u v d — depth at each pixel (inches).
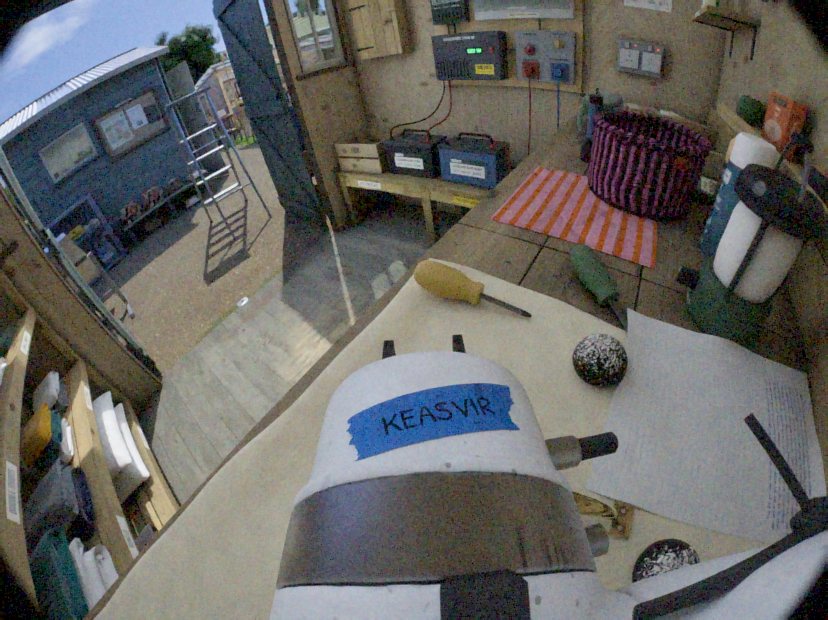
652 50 33.38
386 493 2.01
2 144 53.24
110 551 17.70
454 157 60.68
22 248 27.55
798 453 6.13
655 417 9.25
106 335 45.56
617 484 8.07
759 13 12.29
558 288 14.56
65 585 9.81
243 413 52.18
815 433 6.17
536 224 18.43
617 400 10.04
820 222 5.29
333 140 76.86
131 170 118.15
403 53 61.97
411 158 67.11
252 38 55.19
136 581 6.65
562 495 2.23
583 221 18.10
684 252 15.03
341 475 2.28
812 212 5.28
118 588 6.25
